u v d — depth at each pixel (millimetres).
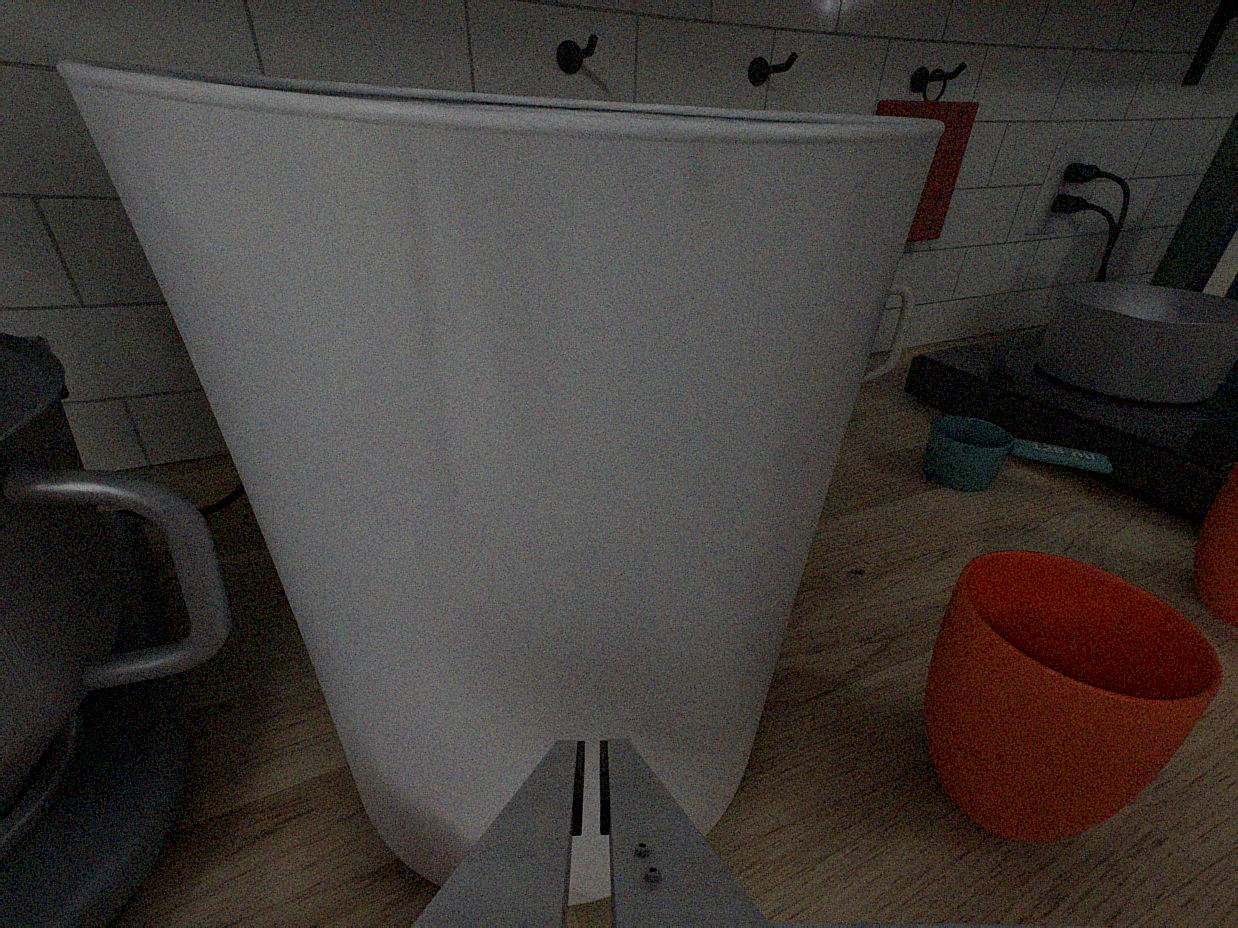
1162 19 864
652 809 132
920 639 424
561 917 98
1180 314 711
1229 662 426
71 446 249
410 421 148
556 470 154
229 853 294
